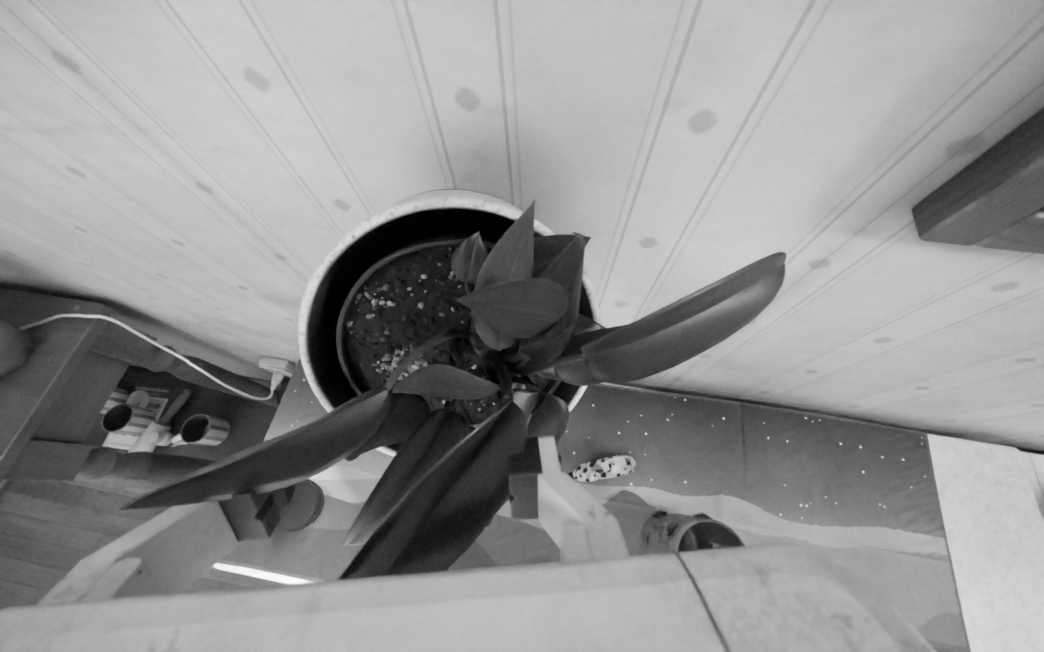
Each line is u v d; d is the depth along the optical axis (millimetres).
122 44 224
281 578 525
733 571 71
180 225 415
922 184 219
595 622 64
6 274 698
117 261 544
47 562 1244
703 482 560
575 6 169
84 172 353
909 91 177
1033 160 173
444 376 130
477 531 107
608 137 226
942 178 214
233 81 234
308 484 546
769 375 521
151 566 90
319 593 70
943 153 201
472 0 173
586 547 84
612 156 238
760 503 547
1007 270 269
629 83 195
